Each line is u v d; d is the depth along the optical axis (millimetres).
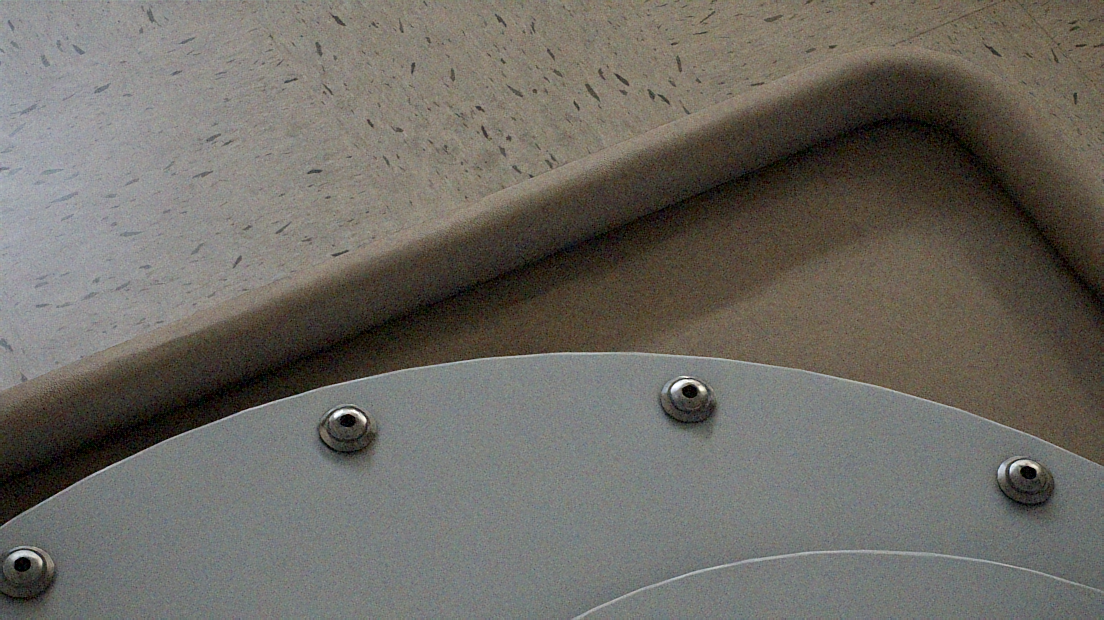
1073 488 744
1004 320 797
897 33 2224
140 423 748
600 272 798
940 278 806
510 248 784
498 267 786
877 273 805
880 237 815
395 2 2207
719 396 756
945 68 834
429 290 776
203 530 716
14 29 2159
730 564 705
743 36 2209
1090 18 2250
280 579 708
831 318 793
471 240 779
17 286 1993
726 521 729
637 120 2142
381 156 2099
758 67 2188
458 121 2128
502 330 782
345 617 702
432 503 726
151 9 2183
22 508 732
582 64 2177
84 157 2078
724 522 729
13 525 713
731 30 2213
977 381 782
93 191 2056
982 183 831
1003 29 2235
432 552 716
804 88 824
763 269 803
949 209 824
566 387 754
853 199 824
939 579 706
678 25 2212
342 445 734
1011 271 809
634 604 695
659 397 754
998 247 815
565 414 748
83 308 1984
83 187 2058
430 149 2107
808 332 789
